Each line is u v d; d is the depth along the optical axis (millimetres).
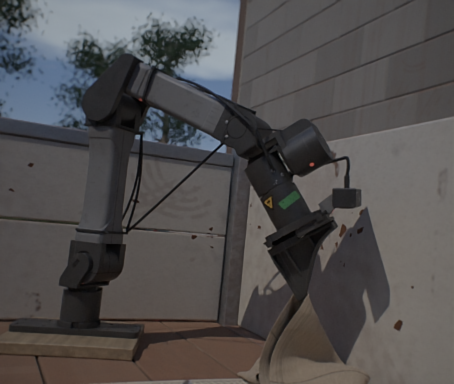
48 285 1062
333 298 877
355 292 828
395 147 782
